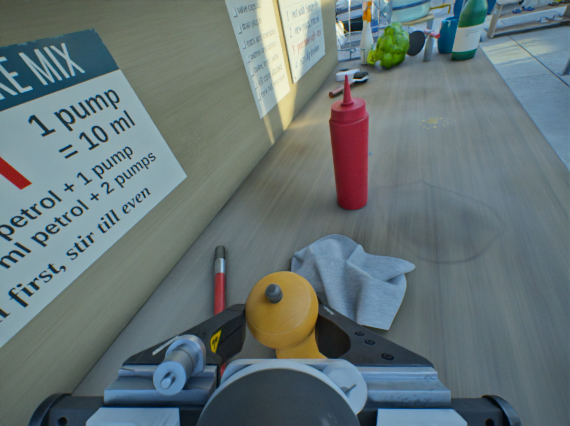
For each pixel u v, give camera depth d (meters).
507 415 0.084
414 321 0.250
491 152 0.421
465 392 0.201
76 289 0.273
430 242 0.315
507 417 0.084
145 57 0.316
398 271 0.280
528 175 0.362
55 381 0.264
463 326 0.237
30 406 0.246
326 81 0.998
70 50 0.245
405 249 0.316
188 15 0.370
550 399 0.187
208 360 0.102
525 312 0.233
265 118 0.610
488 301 0.248
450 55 0.874
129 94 0.302
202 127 0.420
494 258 0.280
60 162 0.248
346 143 0.310
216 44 0.429
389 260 0.293
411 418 0.082
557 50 2.749
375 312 0.244
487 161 0.406
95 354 0.298
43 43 0.227
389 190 0.409
